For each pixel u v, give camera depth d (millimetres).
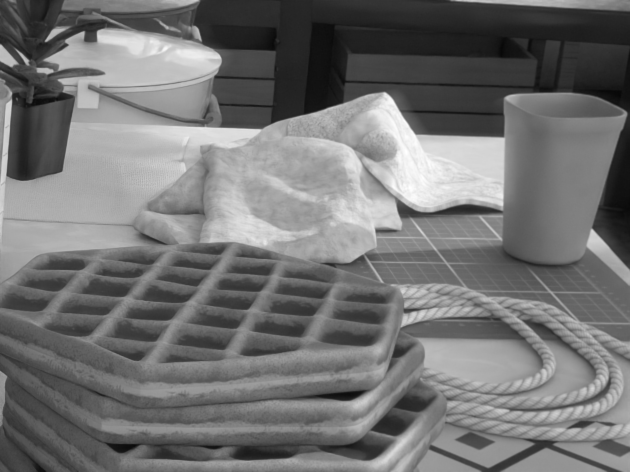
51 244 1049
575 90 4824
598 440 794
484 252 1057
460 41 4654
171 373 626
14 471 711
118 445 655
